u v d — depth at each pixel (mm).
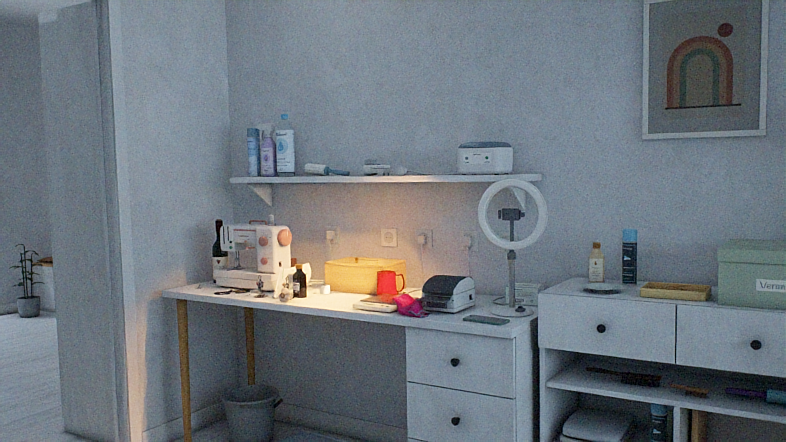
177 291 3225
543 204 2528
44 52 3437
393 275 2938
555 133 2808
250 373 3668
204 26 3564
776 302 2118
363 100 3273
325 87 3381
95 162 3299
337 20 3314
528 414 2506
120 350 3236
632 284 2574
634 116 2644
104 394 3405
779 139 2401
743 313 2123
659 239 2632
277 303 2897
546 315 2451
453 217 3077
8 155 6599
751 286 2150
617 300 2319
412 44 3114
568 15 2743
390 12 3160
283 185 3567
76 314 3472
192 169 3526
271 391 3495
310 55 3413
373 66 3230
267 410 3342
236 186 3738
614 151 2693
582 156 2759
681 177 2575
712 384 2437
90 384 3458
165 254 3401
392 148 3212
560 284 2624
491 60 2925
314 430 3550
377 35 3205
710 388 2395
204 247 3606
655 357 2269
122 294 3202
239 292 3151
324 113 3397
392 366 3308
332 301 2915
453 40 3009
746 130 2432
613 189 2706
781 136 2397
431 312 2661
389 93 3197
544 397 2500
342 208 3386
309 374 3578
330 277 3148
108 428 3410
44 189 6903
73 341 3503
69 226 3444
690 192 2563
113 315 3248
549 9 2781
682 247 2592
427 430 2584
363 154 3297
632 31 2623
